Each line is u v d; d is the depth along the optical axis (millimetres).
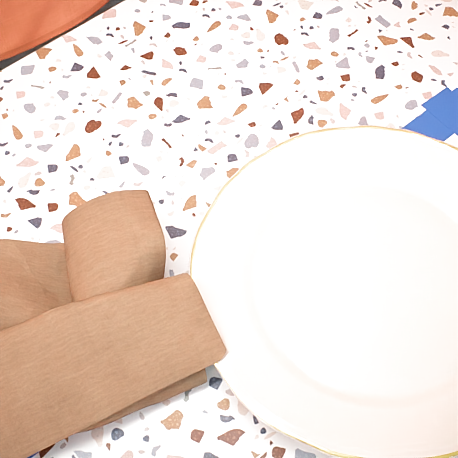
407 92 641
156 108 636
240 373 492
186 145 615
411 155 584
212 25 685
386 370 501
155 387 484
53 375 476
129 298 488
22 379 478
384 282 533
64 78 655
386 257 544
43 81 653
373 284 533
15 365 480
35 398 476
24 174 602
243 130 622
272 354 507
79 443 490
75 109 636
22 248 552
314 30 680
